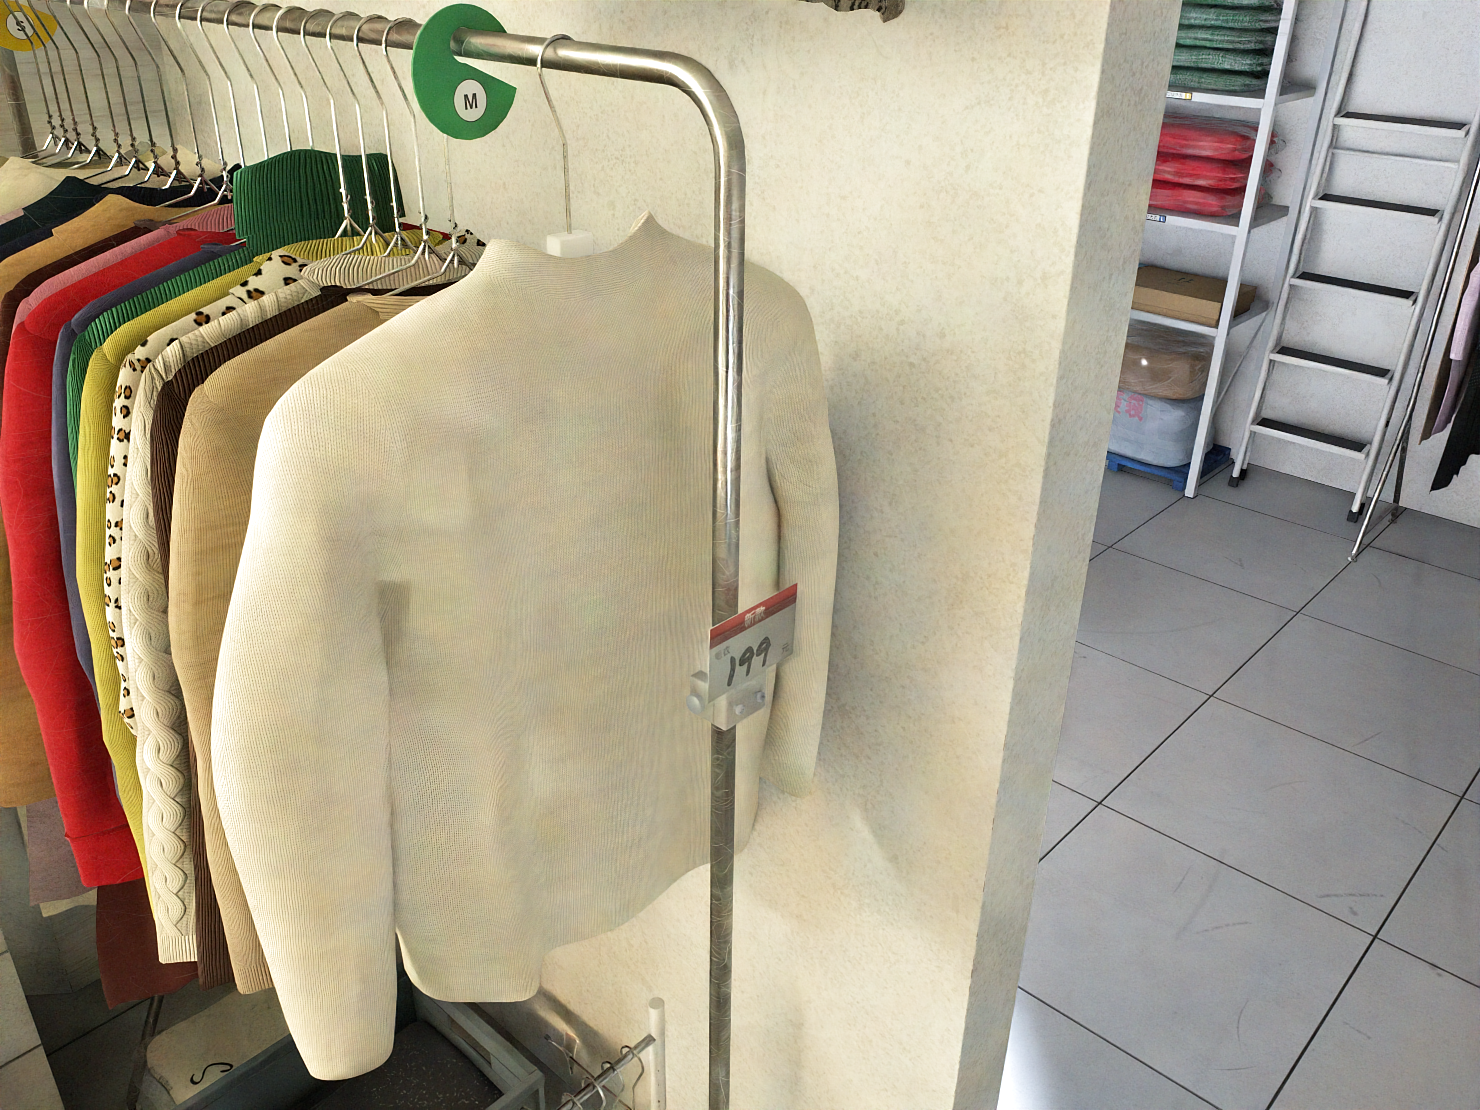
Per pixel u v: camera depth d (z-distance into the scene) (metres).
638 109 1.218
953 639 1.170
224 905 1.054
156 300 1.009
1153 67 0.950
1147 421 4.342
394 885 0.912
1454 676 3.286
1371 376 3.963
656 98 1.196
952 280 1.037
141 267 1.062
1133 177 0.986
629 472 0.904
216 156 1.840
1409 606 3.621
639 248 0.875
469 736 0.869
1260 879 2.573
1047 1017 2.239
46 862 1.517
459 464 0.781
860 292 1.107
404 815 0.888
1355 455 4.047
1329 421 4.317
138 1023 2.193
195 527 0.907
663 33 1.162
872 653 1.250
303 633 0.755
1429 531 4.074
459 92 0.863
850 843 1.373
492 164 1.402
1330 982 2.325
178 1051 1.936
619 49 0.749
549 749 0.952
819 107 1.070
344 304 0.912
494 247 0.794
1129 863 2.610
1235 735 3.029
